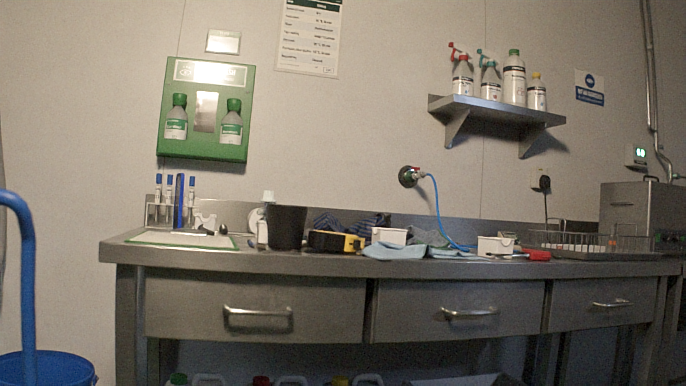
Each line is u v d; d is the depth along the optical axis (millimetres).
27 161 1335
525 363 1832
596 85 1963
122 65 1427
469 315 1009
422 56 1718
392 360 1667
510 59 1686
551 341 1780
